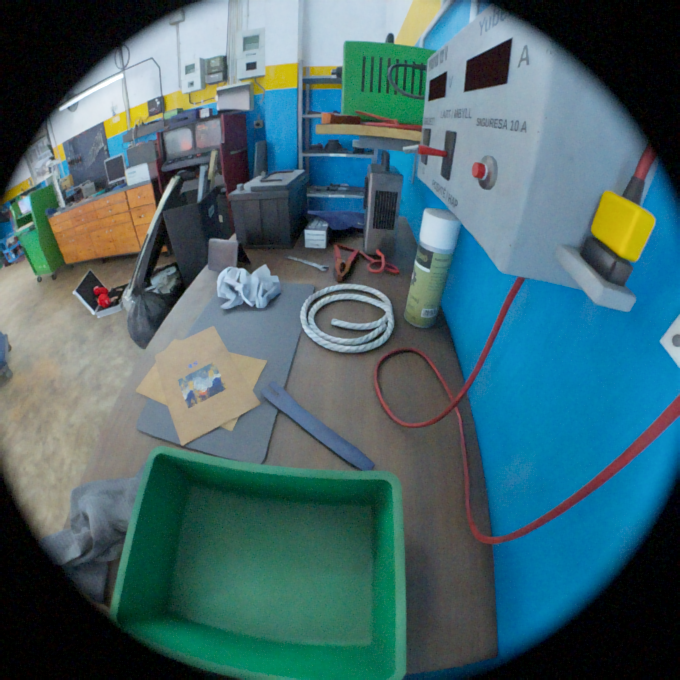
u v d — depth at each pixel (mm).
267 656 119
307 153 2088
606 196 85
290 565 227
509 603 161
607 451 124
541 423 218
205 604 175
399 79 380
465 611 177
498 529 241
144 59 1375
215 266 654
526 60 71
